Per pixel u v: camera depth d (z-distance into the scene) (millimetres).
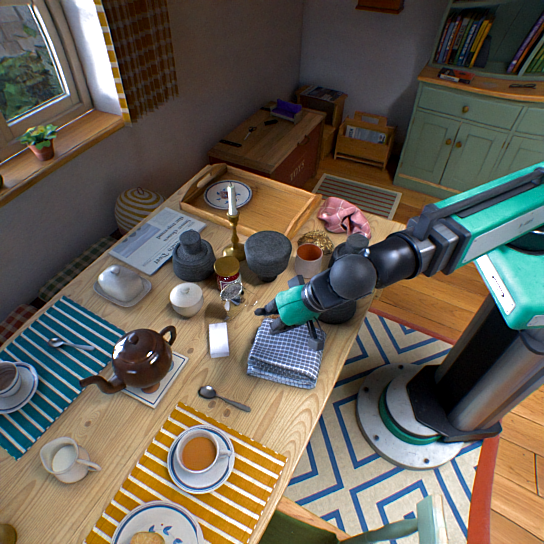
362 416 1594
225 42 2041
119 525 712
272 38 2456
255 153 2208
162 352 874
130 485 780
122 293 1079
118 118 1619
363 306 1093
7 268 1391
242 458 818
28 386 923
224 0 1891
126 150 1719
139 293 1127
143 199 1622
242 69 2292
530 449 1524
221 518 738
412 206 2634
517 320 735
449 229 619
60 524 729
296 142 2286
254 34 2254
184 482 773
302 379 895
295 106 2425
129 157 1752
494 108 2122
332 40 2724
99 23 1359
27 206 1376
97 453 827
